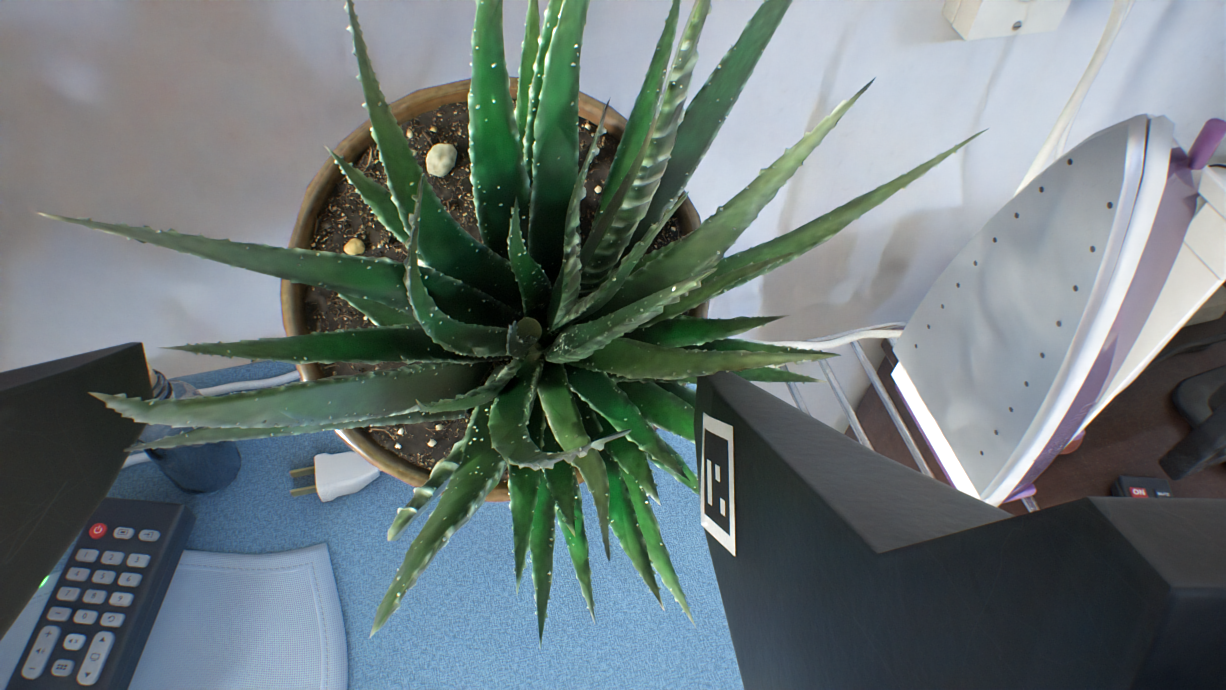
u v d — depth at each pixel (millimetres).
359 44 78
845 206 121
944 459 496
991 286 406
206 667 398
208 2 393
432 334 106
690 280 75
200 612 415
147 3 385
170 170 461
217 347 87
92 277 505
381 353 118
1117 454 720
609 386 136
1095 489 697
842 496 64
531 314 145
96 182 454
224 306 557
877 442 883
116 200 467
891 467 71
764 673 78
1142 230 332
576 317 131
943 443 494
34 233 468
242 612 416
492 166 117
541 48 118
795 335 793
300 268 100
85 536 413
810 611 66
